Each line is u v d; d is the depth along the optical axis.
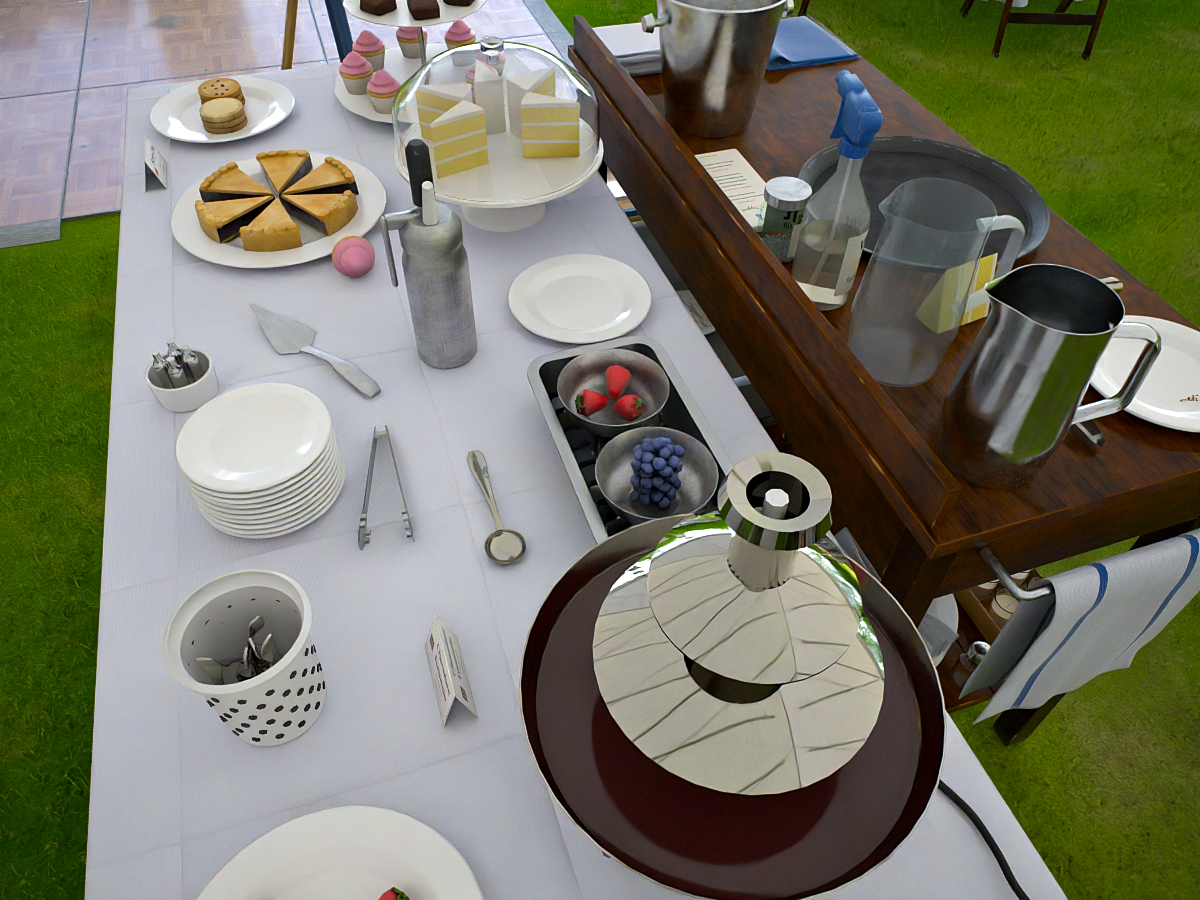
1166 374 1.043
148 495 0.998
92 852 0.736
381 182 1.462
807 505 0.509
